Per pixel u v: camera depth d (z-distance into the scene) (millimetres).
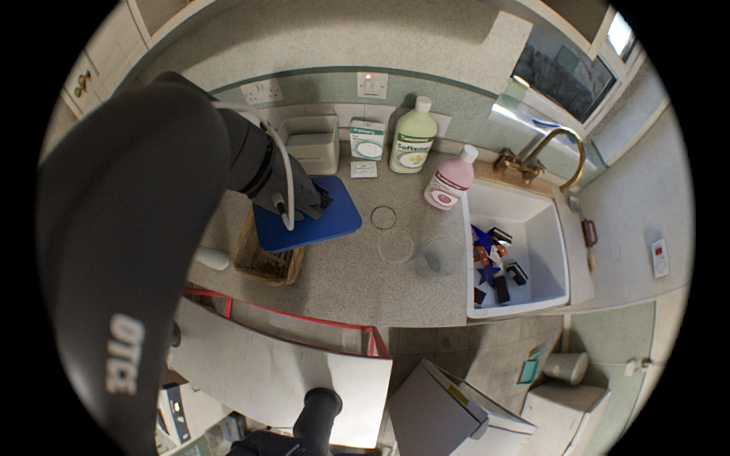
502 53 254
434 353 1154
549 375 860
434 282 481
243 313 1237
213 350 450
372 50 342
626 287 220
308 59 368
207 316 495
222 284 466
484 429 311
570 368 632
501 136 520
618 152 253
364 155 611
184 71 291
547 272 588
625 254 261
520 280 659
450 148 621
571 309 564
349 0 210
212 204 60
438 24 243
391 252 511
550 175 585
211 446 573
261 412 378
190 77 324
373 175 592
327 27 280
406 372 1106
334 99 504
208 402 561
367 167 598
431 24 248
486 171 622
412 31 276
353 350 1174
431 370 916
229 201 568
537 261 668
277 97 479
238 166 141
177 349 422
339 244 518
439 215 552
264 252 473
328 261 501
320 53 353
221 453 560
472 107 451
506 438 270
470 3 163
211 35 218
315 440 204
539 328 1141
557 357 878
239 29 236
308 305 458
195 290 757
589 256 468
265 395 409
